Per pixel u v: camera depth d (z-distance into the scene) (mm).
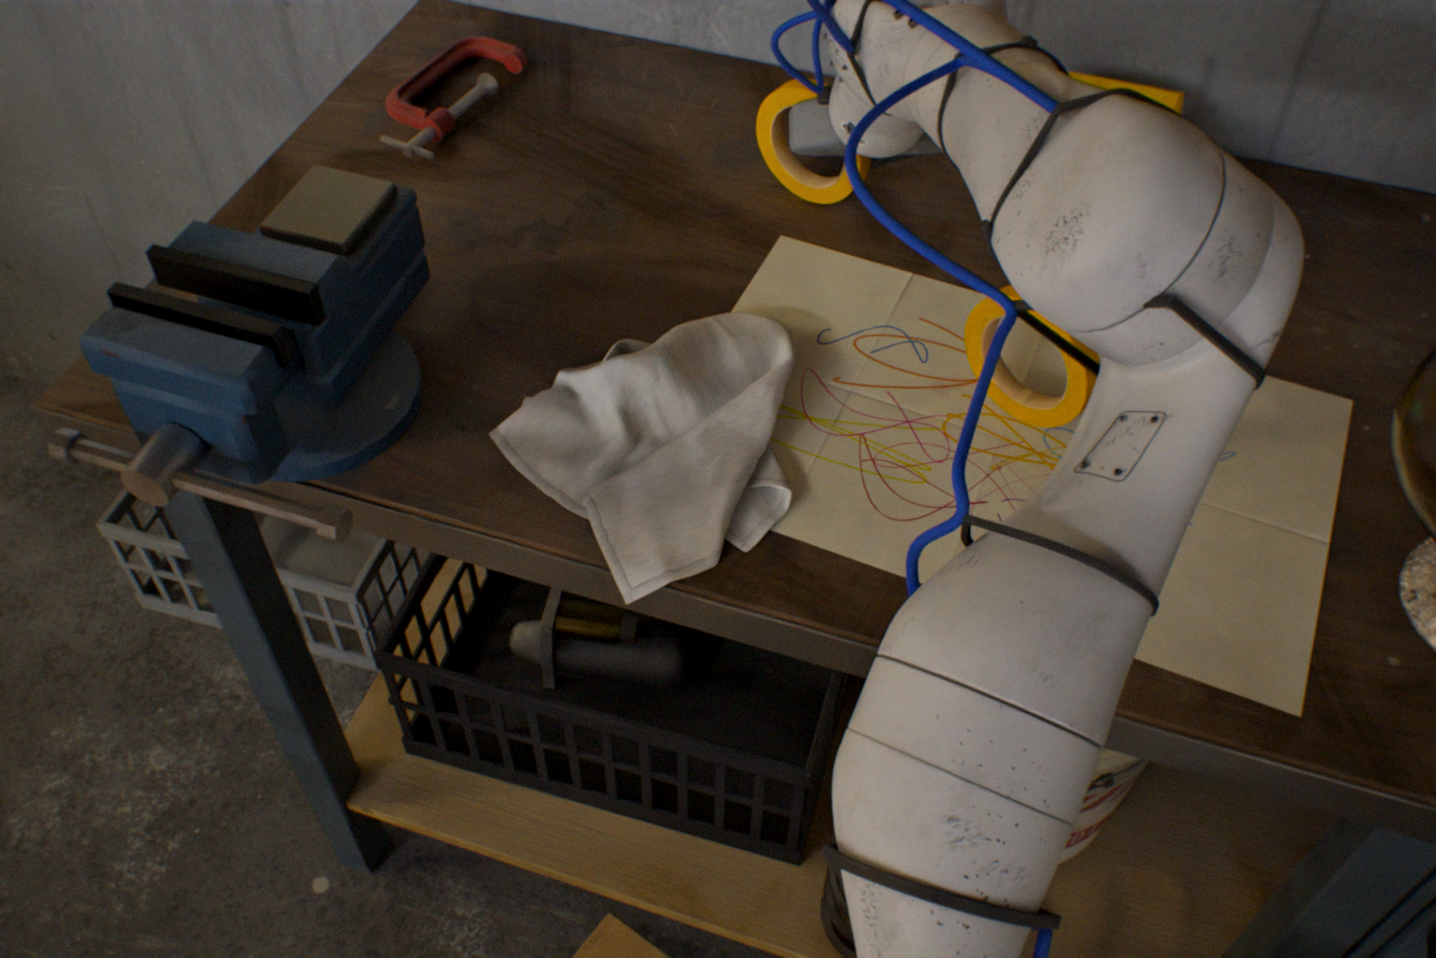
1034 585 471
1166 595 877
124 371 817
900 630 488
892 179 1179
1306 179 1187
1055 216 490
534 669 1652
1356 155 1179
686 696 1629
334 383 926
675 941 1622
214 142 1660
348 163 1184
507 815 1527
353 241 920
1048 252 489
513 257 1100
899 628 490
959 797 450
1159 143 471
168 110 1644
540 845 1503
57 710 1825
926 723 461
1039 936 485
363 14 1431
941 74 613
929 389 1002
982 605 470
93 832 1707
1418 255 1118
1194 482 493
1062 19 1176
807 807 1388
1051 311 506
